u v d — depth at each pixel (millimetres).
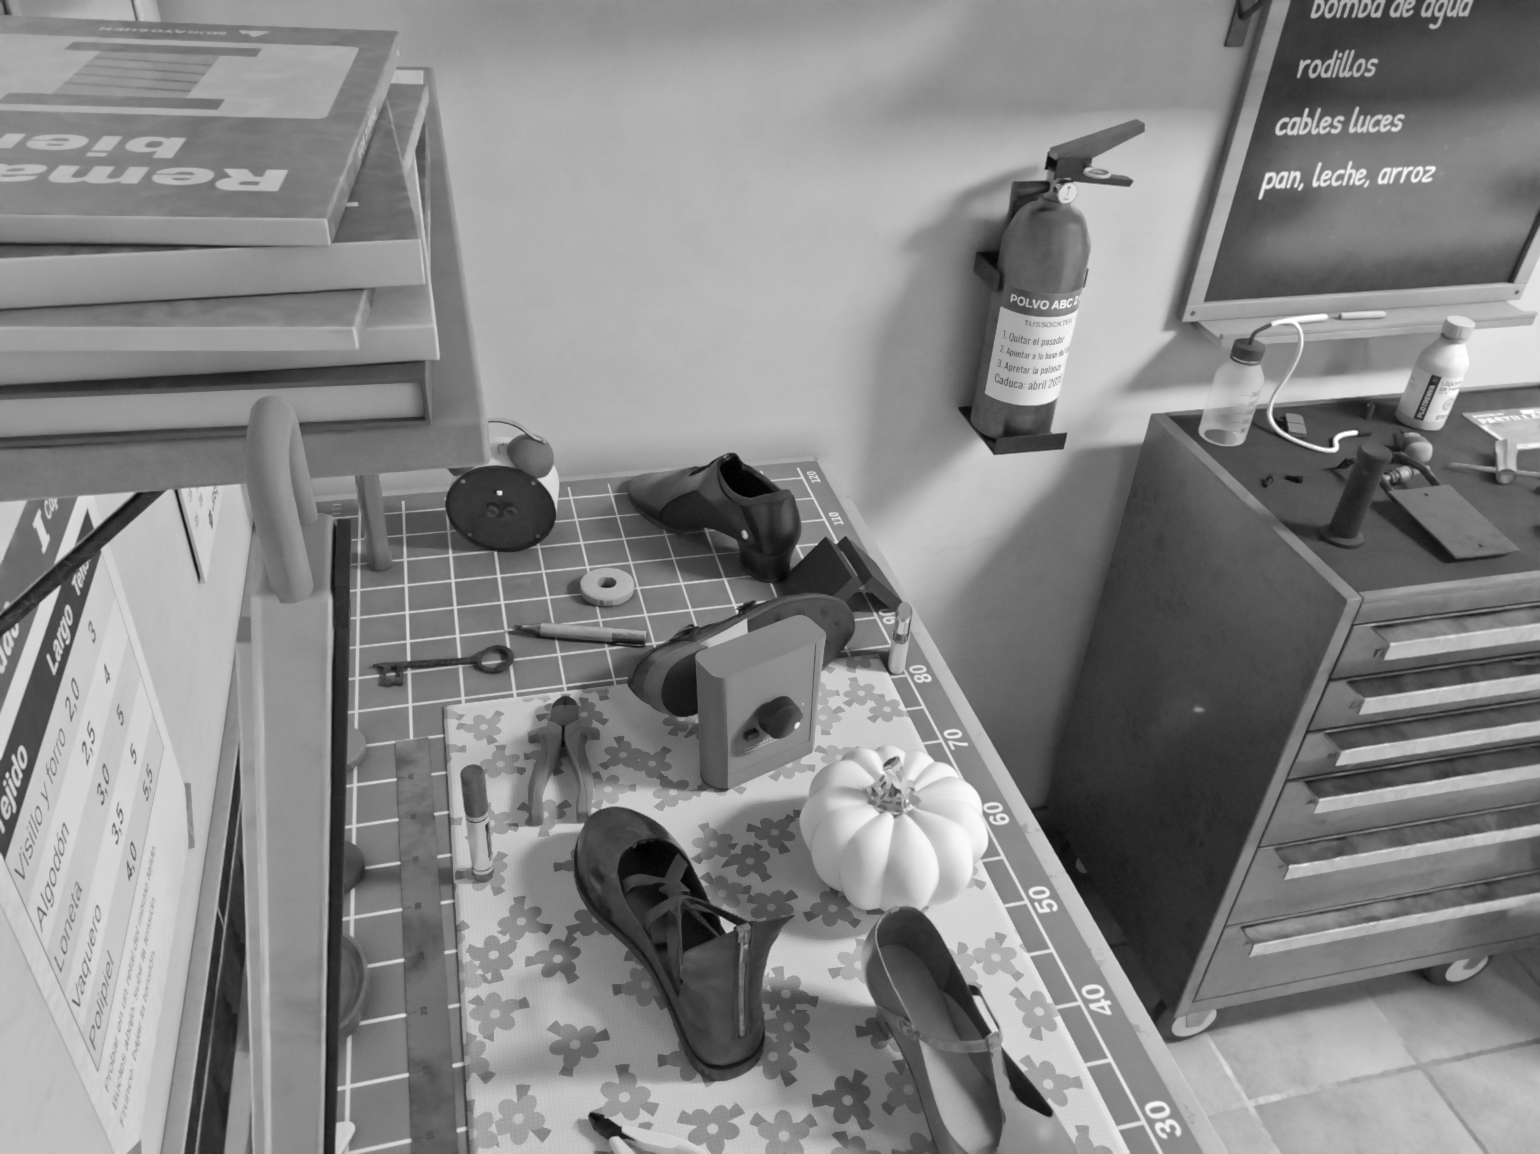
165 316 371
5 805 602
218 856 999
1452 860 1753
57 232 367
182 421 391
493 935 985
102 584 794
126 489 397
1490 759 1605
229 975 999
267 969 380
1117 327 1674
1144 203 1574
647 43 1310
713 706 1068
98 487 394
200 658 1054
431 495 1505
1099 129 1499
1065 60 1438
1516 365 1902
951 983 906
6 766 608
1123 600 1831
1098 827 1980
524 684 1233
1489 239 1737
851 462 1693
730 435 1619
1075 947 1009
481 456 422
